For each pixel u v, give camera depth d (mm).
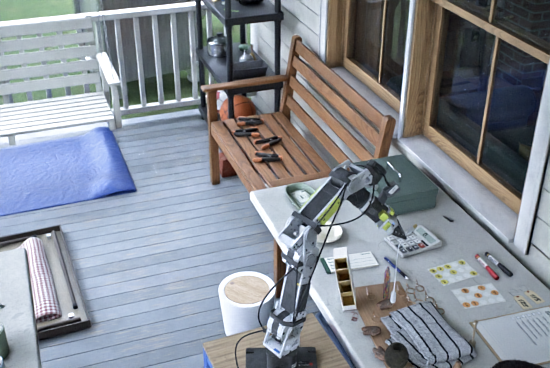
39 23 4540
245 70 4627
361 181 2057
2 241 4038
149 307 3595
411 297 2498
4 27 4482
